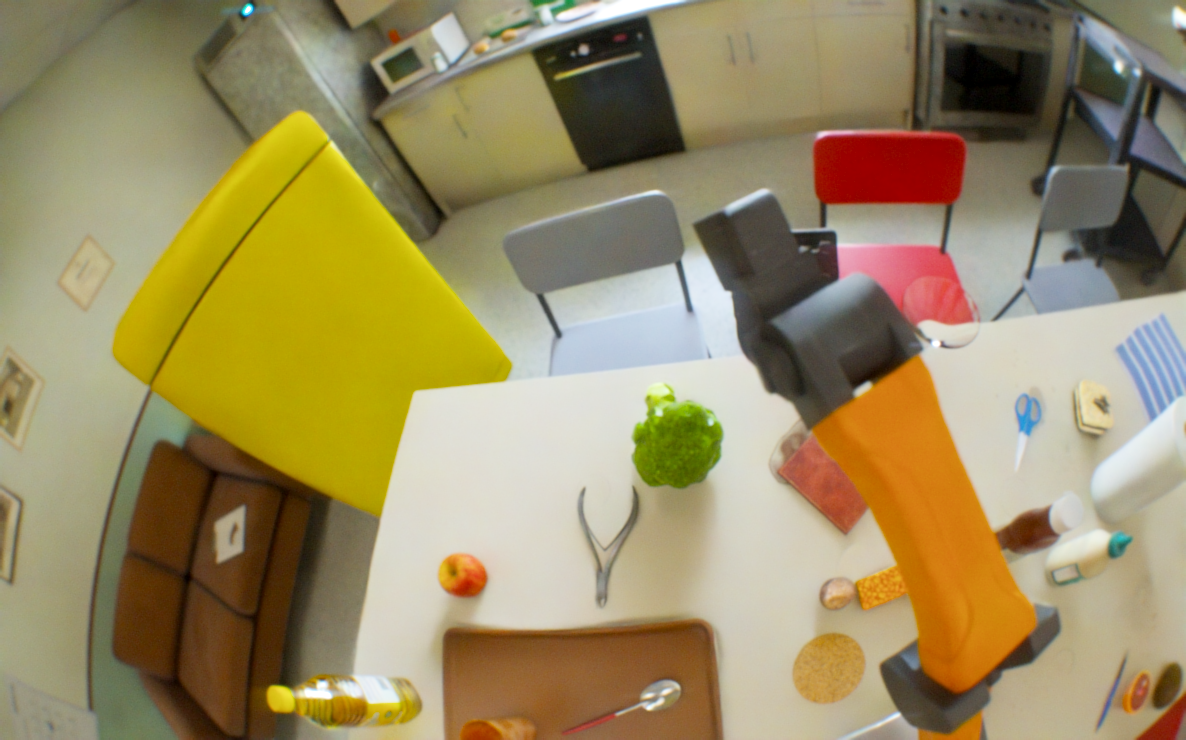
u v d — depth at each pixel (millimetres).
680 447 550
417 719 532
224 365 836
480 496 745
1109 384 403
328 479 1138
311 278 1039
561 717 489
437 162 2459
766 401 669
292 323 1004
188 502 1396
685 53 1820
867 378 212
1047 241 1261
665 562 586
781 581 515
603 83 1993
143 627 940
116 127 1124
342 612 1473
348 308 1161
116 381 1263
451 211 2858
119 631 815
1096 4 723
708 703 448
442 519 742
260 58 1550
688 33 1729
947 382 563
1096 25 476
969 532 155
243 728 901
